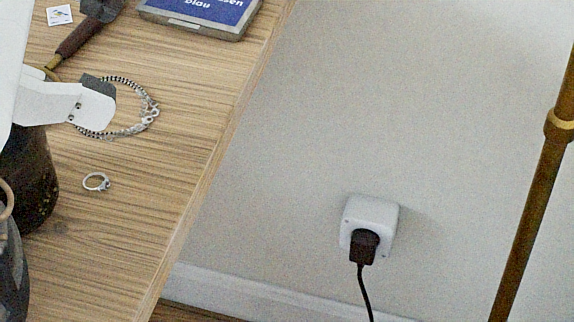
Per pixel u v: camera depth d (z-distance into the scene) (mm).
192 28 832
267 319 1506
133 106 783
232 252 1425
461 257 1276
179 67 816
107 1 463
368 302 1324
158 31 849
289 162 1239
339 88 1118
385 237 1221
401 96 1098
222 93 794
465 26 998
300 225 1329
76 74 810
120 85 800
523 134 1084
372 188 1228
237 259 1434
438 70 1053
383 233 1216
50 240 688
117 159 743
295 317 1478
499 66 1023
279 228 1348
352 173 1219
